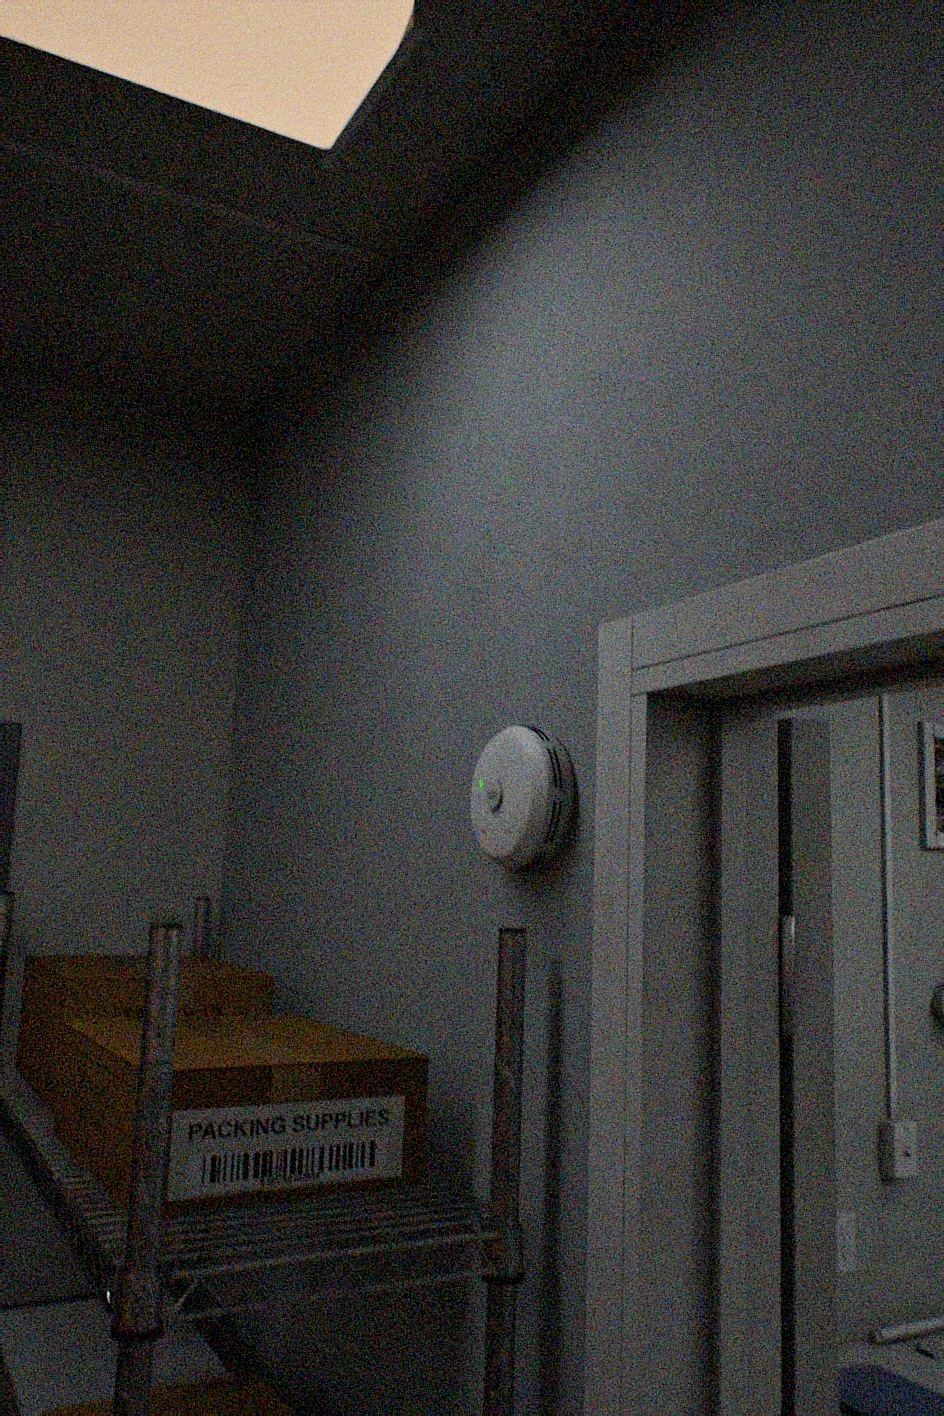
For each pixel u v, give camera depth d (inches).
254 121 46.47
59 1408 50.31
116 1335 32.34
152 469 79.22
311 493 70.08
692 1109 36.07
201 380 76.88
